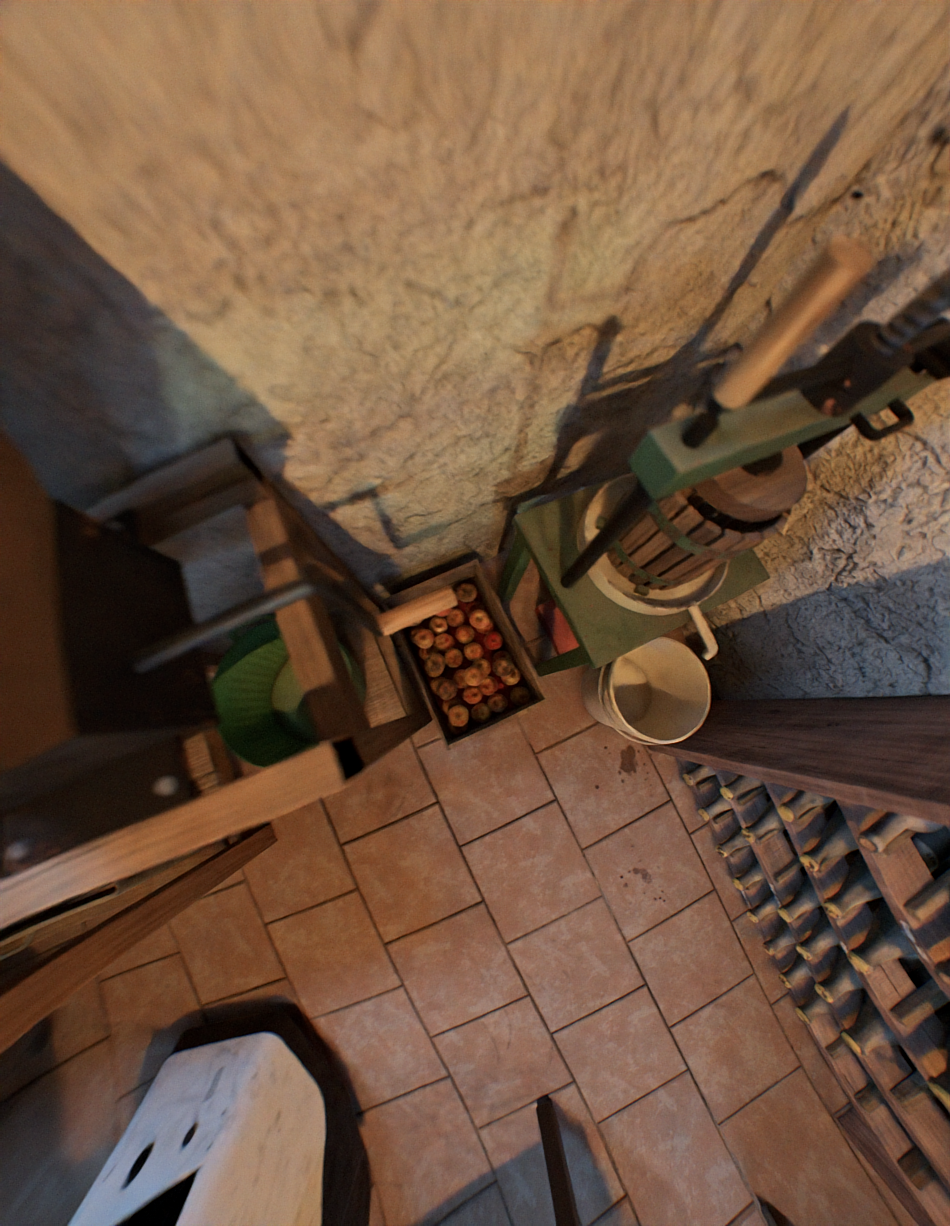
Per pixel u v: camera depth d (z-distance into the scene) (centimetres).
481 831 95.0
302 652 35.3
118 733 19.8
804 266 41.9
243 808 25.4
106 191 16.2
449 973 85.7
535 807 96.7
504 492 76.3
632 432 74.6
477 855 93.6
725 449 25.8
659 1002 83.3
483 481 68.4
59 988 34.8
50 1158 73.0
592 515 62.8
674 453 25.5
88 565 22.1
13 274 17.4
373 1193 71.3
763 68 23.3
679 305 43.7
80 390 24.3
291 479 46.4
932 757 36.7
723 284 42.3
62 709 16.6
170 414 30.3
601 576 57.5
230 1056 66.4
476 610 92.1
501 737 101.3
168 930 85.8
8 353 20.1
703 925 88.5
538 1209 71.0
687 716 82.5
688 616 59.7
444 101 18.7
